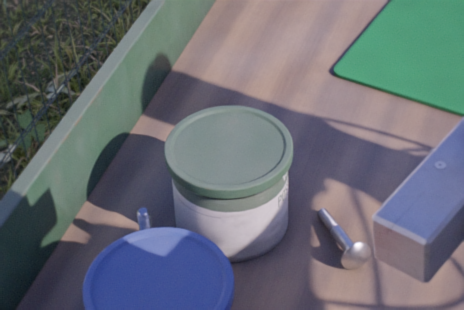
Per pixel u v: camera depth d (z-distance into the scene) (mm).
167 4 822
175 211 682
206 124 673
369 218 701
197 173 632
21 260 639
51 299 652
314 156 760
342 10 936
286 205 675
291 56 875
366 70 844
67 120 685
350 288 647
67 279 666
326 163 753
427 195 326
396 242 322
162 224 706
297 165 752
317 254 674
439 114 796
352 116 799
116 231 702
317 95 825
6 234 610
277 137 658
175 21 851
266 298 644
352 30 906
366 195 721
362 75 838
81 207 723
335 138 777
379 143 769
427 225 316
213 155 646
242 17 934
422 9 922
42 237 664
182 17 868
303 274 660
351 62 855
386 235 324
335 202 716
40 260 668
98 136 728
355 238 685
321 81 842
